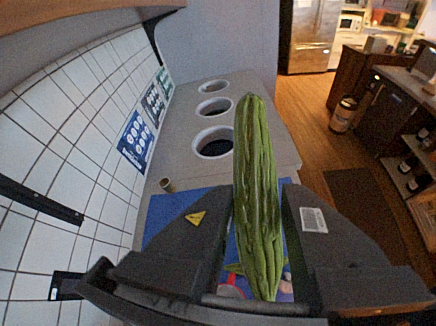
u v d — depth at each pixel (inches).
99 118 16.73
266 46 34.95
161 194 23.97
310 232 2.37
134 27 23.01
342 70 53.14
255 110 4.75
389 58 34.69
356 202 46.98
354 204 46.81
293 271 2.53
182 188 23.67
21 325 6.20
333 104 67.57
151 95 30.30
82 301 11.65
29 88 8.32
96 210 15.74
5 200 7.08
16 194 7.80
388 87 35.71
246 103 4.94
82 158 14.34
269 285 3.32
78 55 12.61
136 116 24.81
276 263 3.46
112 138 19.12
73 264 11.81
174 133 31.33
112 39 17.64
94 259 14.33
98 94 16.31
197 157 26.22
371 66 39.06
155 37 31.98
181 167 25.89
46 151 10.38
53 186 10.99
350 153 57.00
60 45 6.03
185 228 3.01
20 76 5.75
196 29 31.19
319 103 76.87
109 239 17.01
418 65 32.01
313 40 73.46
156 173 26.57
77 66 12.71
